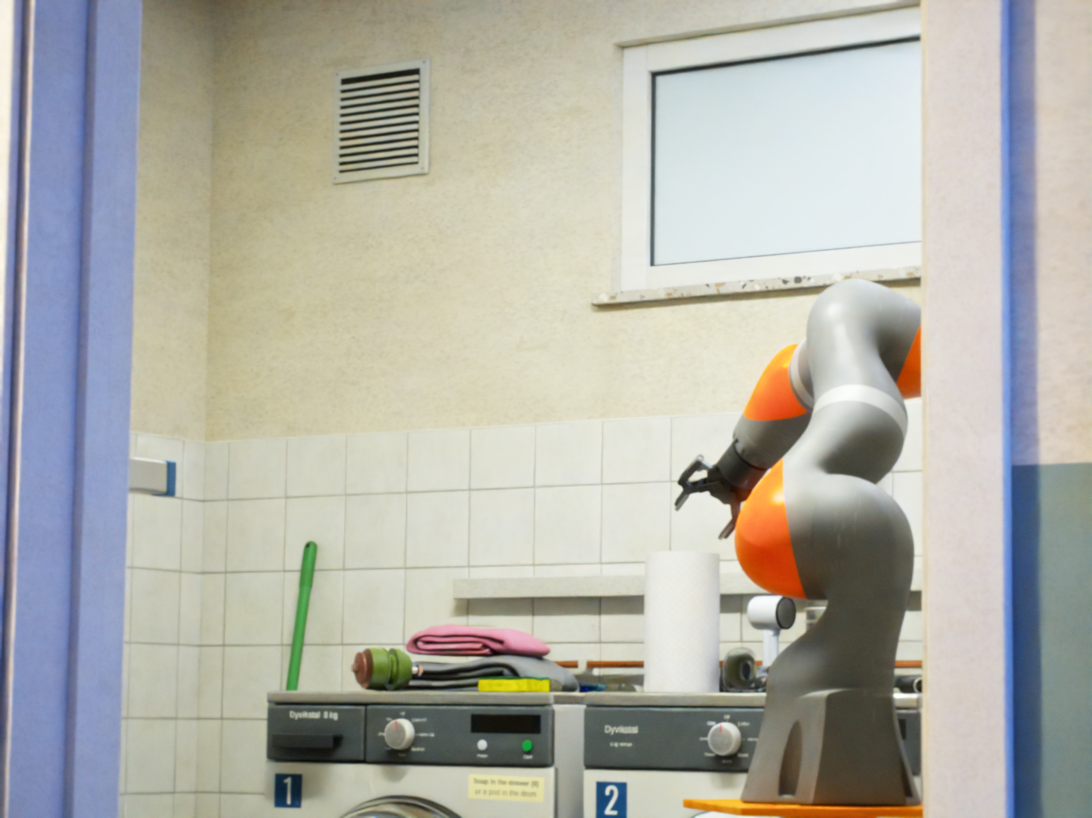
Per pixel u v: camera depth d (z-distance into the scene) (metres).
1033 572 1.807
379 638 5.418
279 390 5.624
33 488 2.311
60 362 2.348
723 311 5.086
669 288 5.124
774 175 5.133
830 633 3.569
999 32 1.845
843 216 5.047
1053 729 1.788
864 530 3.570
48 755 2.311
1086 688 1.779
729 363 5.068
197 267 5.724
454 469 5.364
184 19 5.729
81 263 2.375
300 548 5.545
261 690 5.561
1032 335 1.824
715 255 5.183
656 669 4.382
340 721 4.675
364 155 5.544
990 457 1.816
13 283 2.317
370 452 5.477
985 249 1.833
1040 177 1.833
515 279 5.341
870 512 3.580
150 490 2.965
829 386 3.807
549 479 5.244
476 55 5.446
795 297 5.008
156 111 5.635
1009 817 1.786
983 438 1.820
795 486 3.631
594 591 5.123
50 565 2.324
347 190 5.583
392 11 5.568
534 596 5.193
